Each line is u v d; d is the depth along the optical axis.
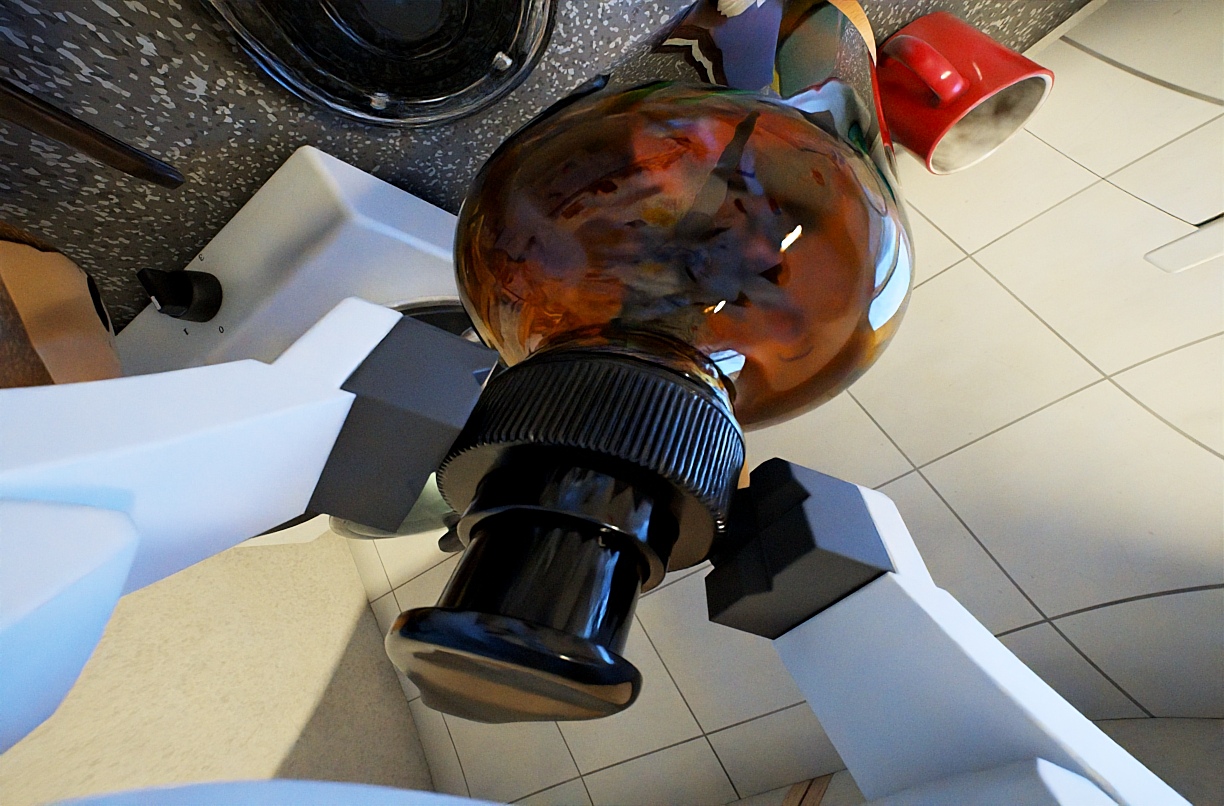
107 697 0.558
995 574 0.445
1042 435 0.445
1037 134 0.480
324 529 0.646
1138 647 0.405
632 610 0.057
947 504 0.469
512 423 0.059
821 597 0.062
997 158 0.491
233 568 0.682
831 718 0.061
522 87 0.340
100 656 0.569
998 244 0.480
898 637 0.057
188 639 0.609
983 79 0.377
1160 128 0.448
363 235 0.305
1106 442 0.425
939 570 0.464
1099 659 0.412
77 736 0.542
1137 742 0.382
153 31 0.266
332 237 0.300
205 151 0.305
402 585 0.752
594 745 0.585
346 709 0.665
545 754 0.611
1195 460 0.404
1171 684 0.400
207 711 0.586
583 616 0.051
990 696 0.050
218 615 0.639
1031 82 0.400
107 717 0.553
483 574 0.053
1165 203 0.436
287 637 0.672
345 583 0.773
